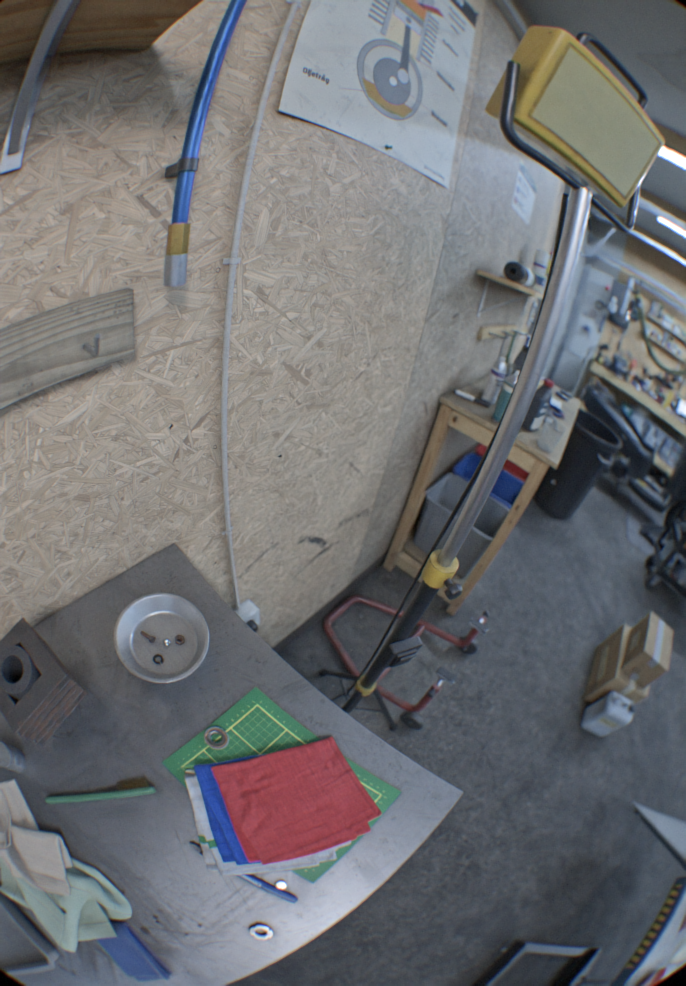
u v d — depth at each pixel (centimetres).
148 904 11.8
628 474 243.9
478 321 112.4
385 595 161.6
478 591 169.8
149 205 25.4
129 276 29.5
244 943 10.4
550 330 29.2
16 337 21.1
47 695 23.9
